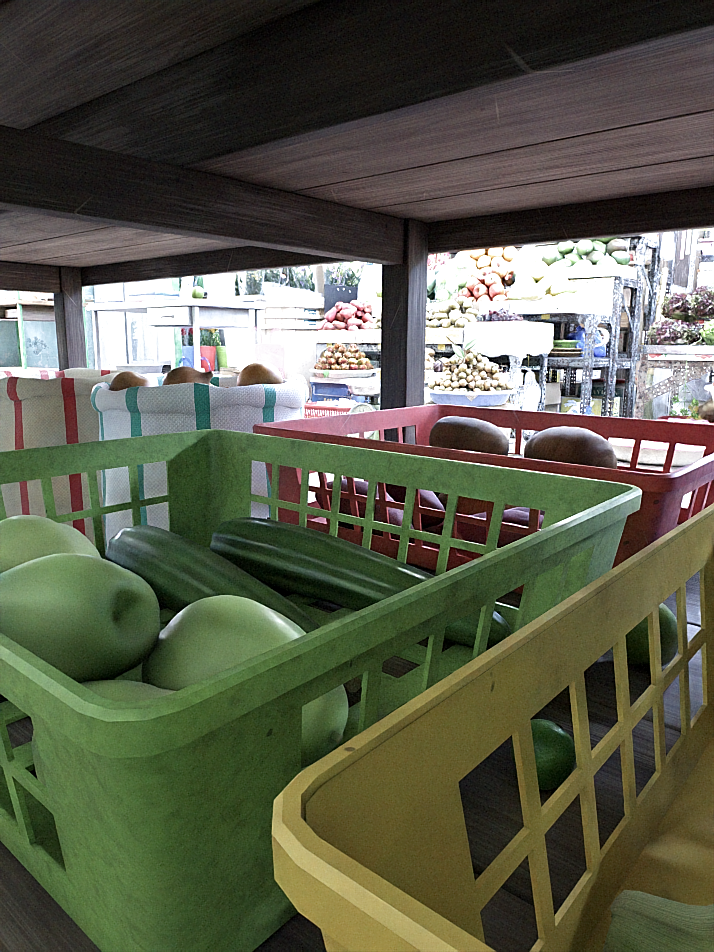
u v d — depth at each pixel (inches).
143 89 27.73
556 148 24.37
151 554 20.37
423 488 21.11
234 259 50.85
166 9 22.36
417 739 6.52
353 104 21.10
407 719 6.43
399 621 9.33
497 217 36.76
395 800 6.25
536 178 28.79
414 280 39.10
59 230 43.22
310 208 32.68
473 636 18.00
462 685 7.15
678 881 10.45
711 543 14.47
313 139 23.24
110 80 27.76
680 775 12.64
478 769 13.39
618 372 240.22
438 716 6.78
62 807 8.42
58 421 45.43
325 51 21.50
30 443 45.77
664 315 130.59
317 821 5.43
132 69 26.64
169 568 19.50
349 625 8.56
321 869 4.59
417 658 17.80
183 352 298.10
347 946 4.49
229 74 24.41
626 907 7.89
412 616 9.57
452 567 24.22
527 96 19.29
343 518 23.22
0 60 27.09
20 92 29.80
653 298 165.98
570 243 159.13
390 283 39.45
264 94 23.46
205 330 331.78
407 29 19.50
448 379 120.36
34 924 9.76
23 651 7.71
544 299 141.98
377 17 20.09
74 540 19.45
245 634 13.08
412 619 9.58
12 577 12.77
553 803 8.68
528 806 8.17
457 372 119.31
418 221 38.68
